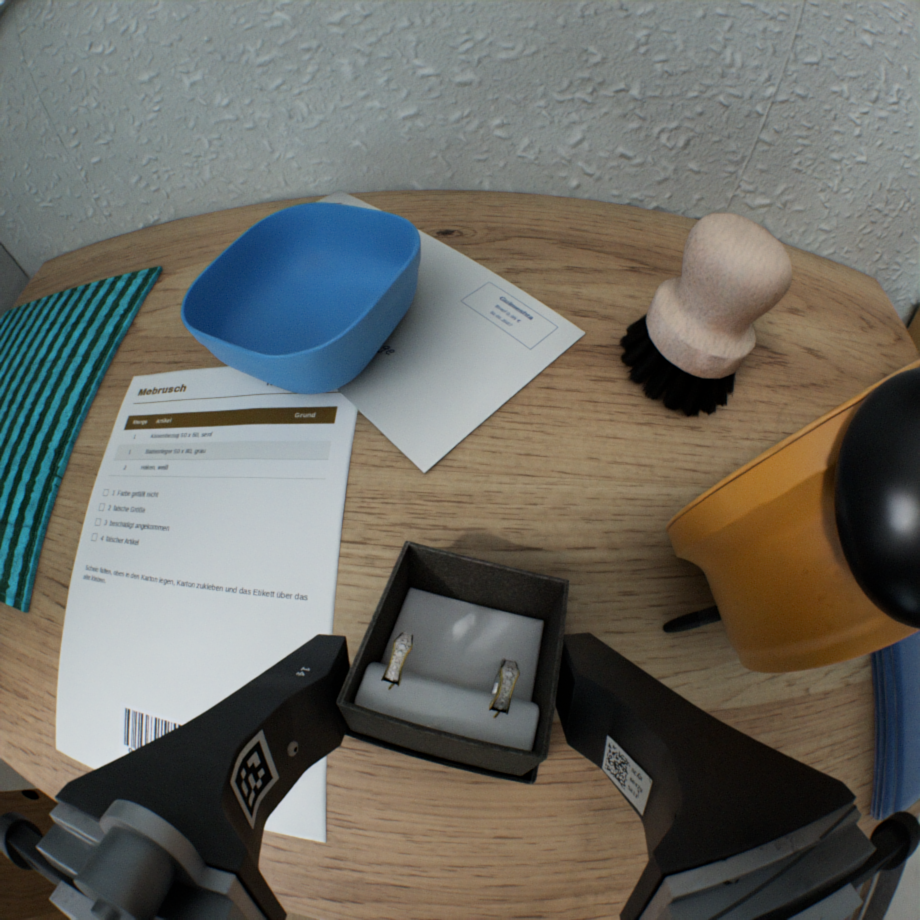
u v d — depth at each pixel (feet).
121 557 0.524
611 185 0.825
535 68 0.593
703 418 0.608
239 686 0.458
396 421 0.602
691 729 0.235
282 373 0.506
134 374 0.670
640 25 0.466
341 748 0.432
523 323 0.679
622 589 0.507
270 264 0.664
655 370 0.621
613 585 0.510
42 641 0.460
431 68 0.607
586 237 0.791
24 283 0.972
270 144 0.752
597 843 0.376
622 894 0.341
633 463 0.578
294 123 0.709
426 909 0.343
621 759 0.270
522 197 0.856
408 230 0.582
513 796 0.408
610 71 0.573
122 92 0.528
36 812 1.589
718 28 0.420
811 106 0.492
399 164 0.823
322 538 0.539
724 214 0.405
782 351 0.672
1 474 0.571
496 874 0.365
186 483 0.573
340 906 0.341
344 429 0.605
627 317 0.693
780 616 0.269
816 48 0.360
